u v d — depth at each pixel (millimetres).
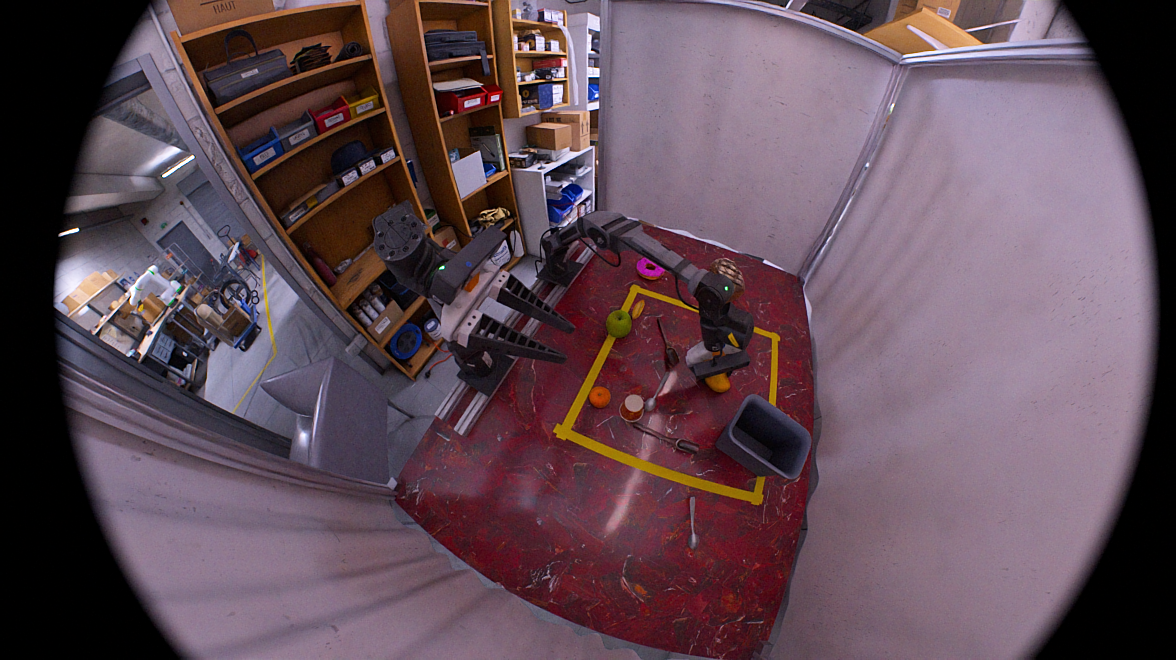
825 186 682
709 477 516
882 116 378
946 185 218
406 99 845
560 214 1799
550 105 1447
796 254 938
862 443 364
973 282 170
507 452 551
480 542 396
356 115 563
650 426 608
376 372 1406
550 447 568
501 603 272
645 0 452
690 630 266
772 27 390
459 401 619
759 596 296
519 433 585
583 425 608
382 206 1068
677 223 1138
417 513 410
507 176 1617
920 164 286
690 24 485
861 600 134
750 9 359
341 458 548
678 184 986
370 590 138
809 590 243
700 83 648
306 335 1532
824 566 257
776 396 645
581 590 344
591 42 1425
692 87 666
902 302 361
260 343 1373
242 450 108
